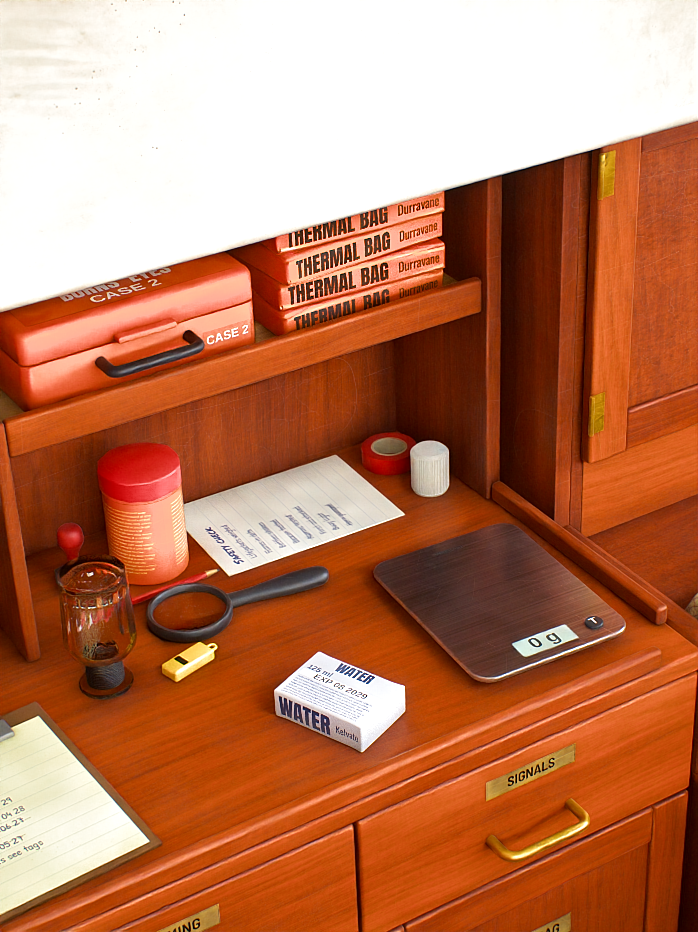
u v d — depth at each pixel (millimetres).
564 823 1683
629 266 1752
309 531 1874
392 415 2037
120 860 1461
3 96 1168
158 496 1752
